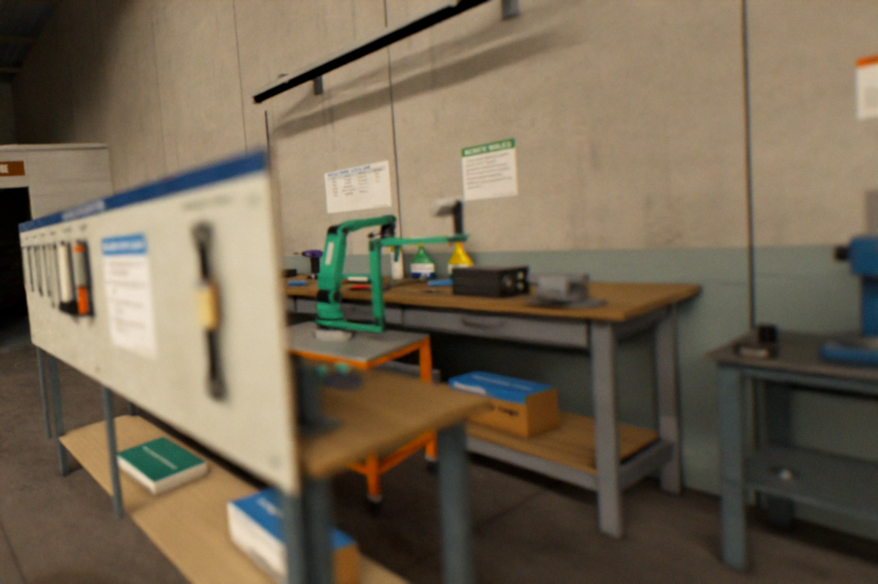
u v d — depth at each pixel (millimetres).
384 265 2771
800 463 1411
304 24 3083
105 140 5994
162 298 1155
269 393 848
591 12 1862
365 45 2371
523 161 2114
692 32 1640
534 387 1901
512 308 1709
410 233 2611
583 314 1533
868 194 1199
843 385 1192
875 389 1153
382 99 2668
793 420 1543
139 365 1311
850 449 1455
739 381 1339
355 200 2892
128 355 1369
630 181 1818
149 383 1269
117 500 1613
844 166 1410
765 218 1548
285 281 3021
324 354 1921
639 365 1853
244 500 1444
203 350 1021
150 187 1146
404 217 2631
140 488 1806
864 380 1165
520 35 2072
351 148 2878
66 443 2289
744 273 1598
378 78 2675
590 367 1987
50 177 5651
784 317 1536
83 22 6189
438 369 2557
